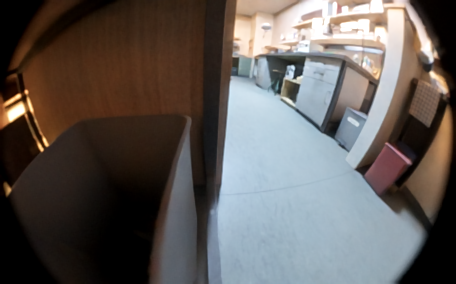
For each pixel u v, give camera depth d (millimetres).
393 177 317
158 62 271
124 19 182
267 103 1727
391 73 291
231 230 385
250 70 4472
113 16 166
